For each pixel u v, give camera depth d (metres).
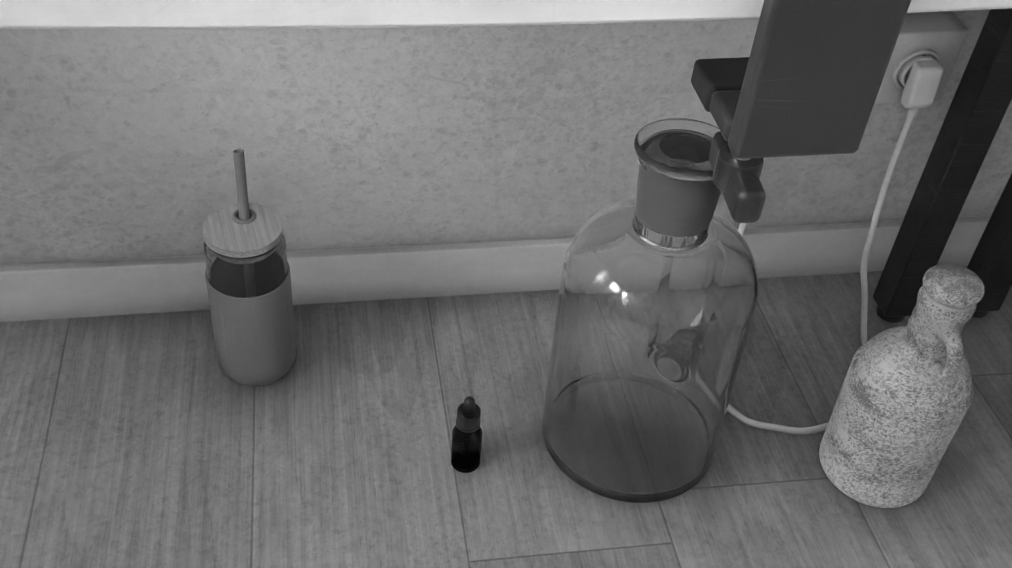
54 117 1.068
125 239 1.174
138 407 1.130
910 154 1.265
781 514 1.082
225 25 0.297
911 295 1.268
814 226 1.312
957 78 1.205
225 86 1.073
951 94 1.218
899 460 1.037
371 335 1.227
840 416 1.067
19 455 1.078
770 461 1.130
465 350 1.219
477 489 1.079
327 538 1.027
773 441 1.150
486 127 1.150
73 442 1.093
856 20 0.316
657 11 0.314
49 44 1.020
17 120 1.065
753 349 1.250
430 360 1.204
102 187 1.128
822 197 1.288
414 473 1.088
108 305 1.214
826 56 0.323
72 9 0.288
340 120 1.117
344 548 1.020
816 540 1.062
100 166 1.111
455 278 1.266
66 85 1.048
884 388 1.006
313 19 0.300
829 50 0.322
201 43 1.040
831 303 1.317
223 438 1.107
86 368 1.166
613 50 1.113
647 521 1.064
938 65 1.113
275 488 1.065
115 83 1.054
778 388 1.207
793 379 1.219
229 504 1.049
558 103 1.144
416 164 1.167
